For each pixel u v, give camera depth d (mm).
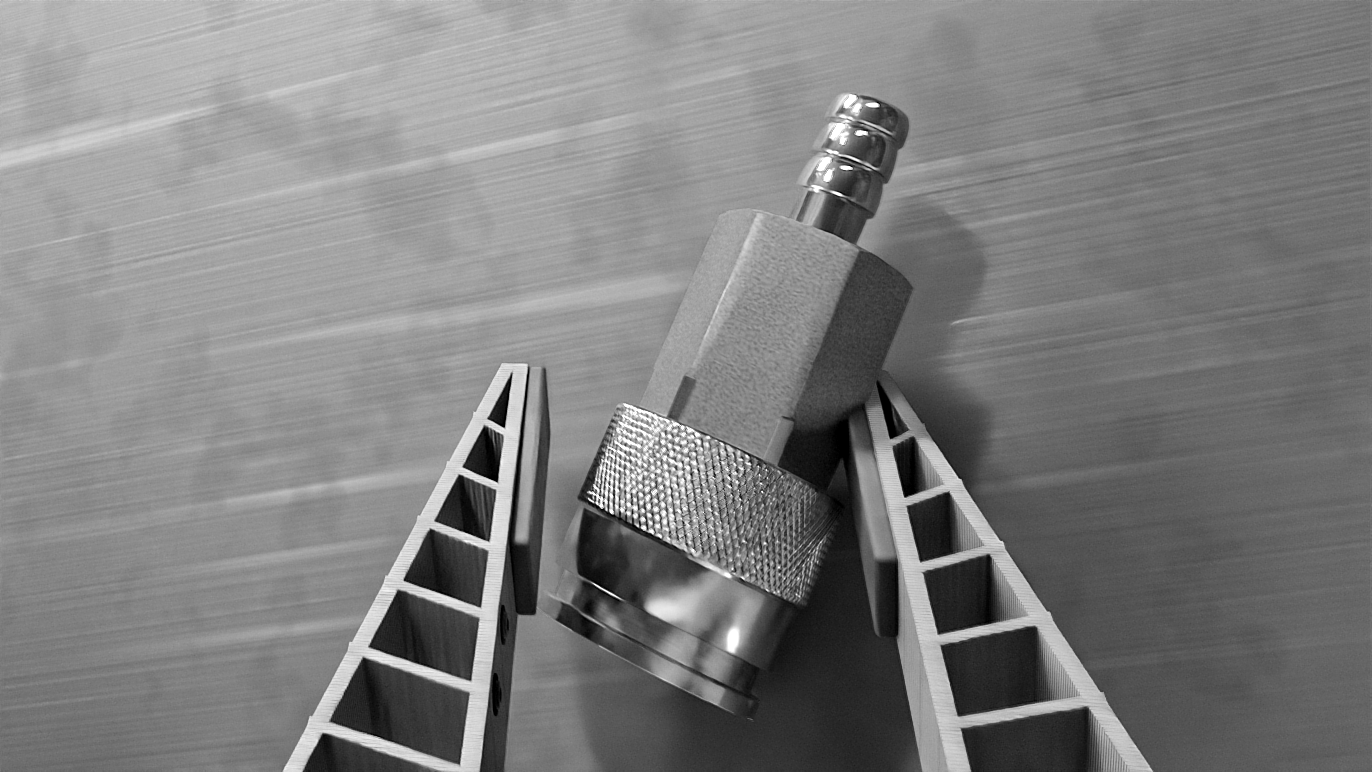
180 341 226
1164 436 177
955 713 134
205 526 215
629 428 177
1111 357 182
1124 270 184
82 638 216
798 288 175
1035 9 198
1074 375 182
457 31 227
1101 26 195
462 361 210
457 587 167
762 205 202
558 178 214
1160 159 187
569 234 210
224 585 211
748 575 166
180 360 225
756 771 180
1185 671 169
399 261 218
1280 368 175
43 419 230
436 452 207
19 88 252
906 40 203
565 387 204
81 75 249
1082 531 177
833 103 188
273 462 215
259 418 218
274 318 222
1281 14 188
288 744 201
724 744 183
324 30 235
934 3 203
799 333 173
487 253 214
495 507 168
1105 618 173
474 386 208
